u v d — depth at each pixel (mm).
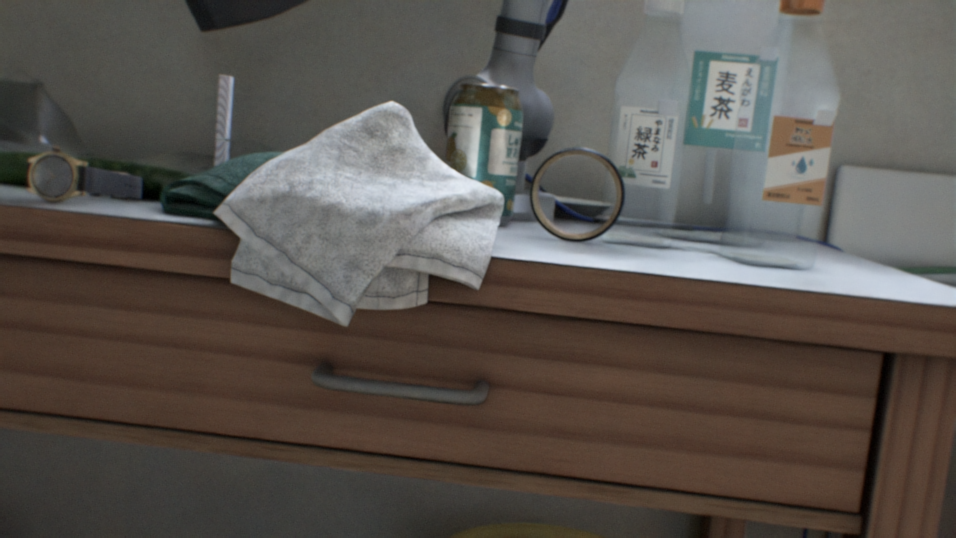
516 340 621
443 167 640
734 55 817
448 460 635
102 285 639
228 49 1138
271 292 565
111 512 1227
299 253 555
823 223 1107
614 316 578
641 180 732
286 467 1200
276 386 638
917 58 1076
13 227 602
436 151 1133
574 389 622
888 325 565
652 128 725
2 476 1233
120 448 1215
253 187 594
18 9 1152
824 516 624
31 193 681
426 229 565
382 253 541
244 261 573
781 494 619
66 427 659
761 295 569
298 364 635
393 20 1117
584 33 1102
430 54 1119
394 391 593
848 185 1080
